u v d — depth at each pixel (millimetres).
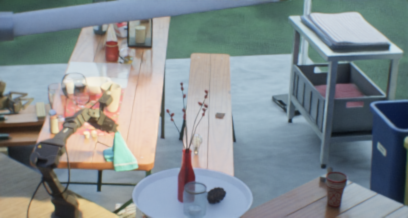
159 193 2834
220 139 4513
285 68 6867
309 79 5774
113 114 4003
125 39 4976
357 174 5247
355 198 3353
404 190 4668
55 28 1653
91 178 5090
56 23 1650
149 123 3928
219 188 2787
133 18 1677
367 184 5134
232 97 6287
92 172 5159
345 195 3373
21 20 1633
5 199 3643
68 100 4139
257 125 5853
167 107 6082
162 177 2928
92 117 3417
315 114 5367
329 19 5470
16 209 3570
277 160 5384
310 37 5278
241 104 6174
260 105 6169
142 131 3848
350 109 5250
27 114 5299
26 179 3809
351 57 5033
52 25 1649
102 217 3535
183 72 6714
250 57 7073
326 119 5171
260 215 3212
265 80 6616
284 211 3244
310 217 3210
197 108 4874
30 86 6353
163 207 2752
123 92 4248
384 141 4685
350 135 5269
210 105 4919
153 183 2895
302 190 3398
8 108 3803
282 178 5168
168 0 1678
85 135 3757
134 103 4132
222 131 4604
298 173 5233
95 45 4866
